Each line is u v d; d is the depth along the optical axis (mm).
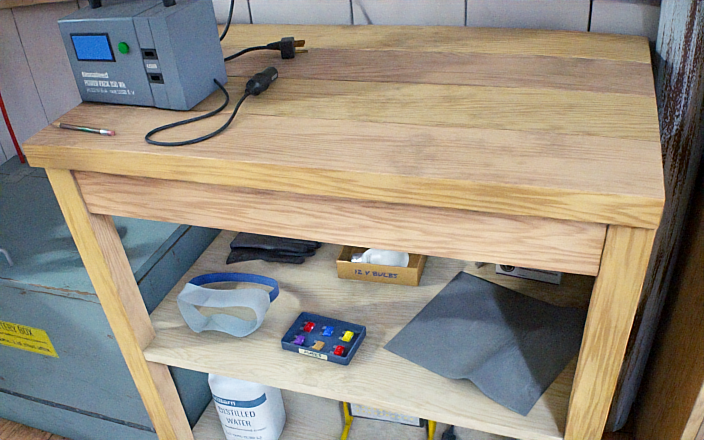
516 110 757
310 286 1155
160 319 1123
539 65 860
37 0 1242
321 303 1114
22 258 1191
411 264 1170
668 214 1012
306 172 703
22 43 1350
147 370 1088
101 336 1162
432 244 725
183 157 750
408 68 895
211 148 756
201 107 857
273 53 1000
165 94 840
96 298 1082
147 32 789
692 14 811
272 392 1228
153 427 1311
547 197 624
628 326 698
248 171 730
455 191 654
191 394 1360
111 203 863
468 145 700
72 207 888
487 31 988
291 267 1206
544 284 1097
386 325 1054
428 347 1003
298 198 748
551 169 643
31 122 1494
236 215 799
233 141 765
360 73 897
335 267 1192
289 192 747
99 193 859
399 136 733
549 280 1090
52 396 1380
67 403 1376
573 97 771
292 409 1356
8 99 1472
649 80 797
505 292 1088
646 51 878
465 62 892
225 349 1046
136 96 862
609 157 651
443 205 670
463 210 683
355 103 818
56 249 1203
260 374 994
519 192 631
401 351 1002
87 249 936
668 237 1039
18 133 1532
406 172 667
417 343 1012
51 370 1308
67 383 1319
